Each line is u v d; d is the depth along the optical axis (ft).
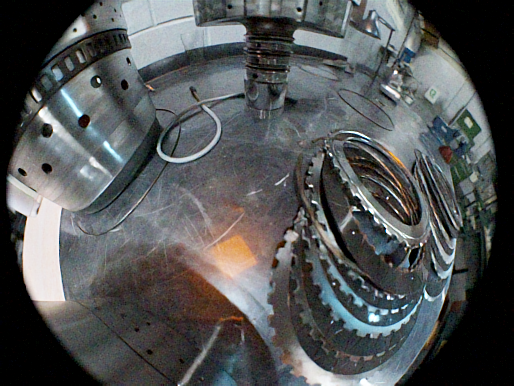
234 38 1.238
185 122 0.618
